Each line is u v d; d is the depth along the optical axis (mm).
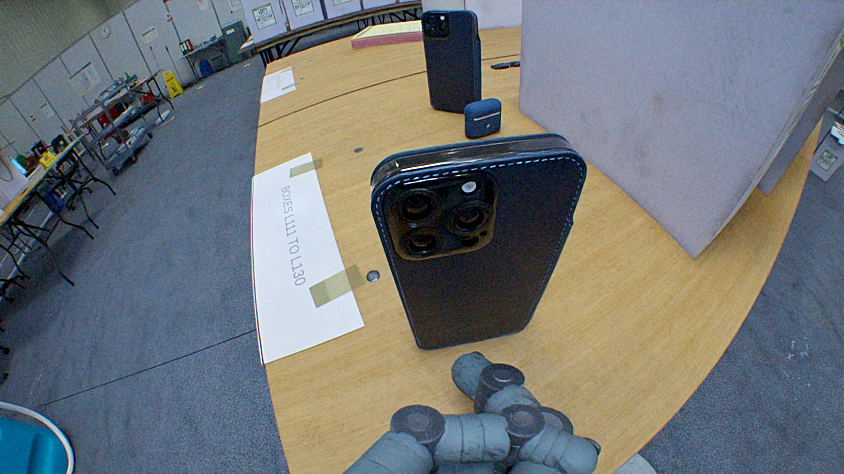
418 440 73
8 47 3155
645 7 165
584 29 245
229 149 2092
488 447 74
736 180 154
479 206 104
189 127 2803
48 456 463
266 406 818
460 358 136
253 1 1421
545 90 356
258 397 839
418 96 506
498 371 120
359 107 506
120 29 3417
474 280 143
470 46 349
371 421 182
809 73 69
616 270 233
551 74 330
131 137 2570
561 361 192
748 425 474
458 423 80
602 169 318
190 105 3590
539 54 332
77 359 908
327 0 1619
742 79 117
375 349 219
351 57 774
